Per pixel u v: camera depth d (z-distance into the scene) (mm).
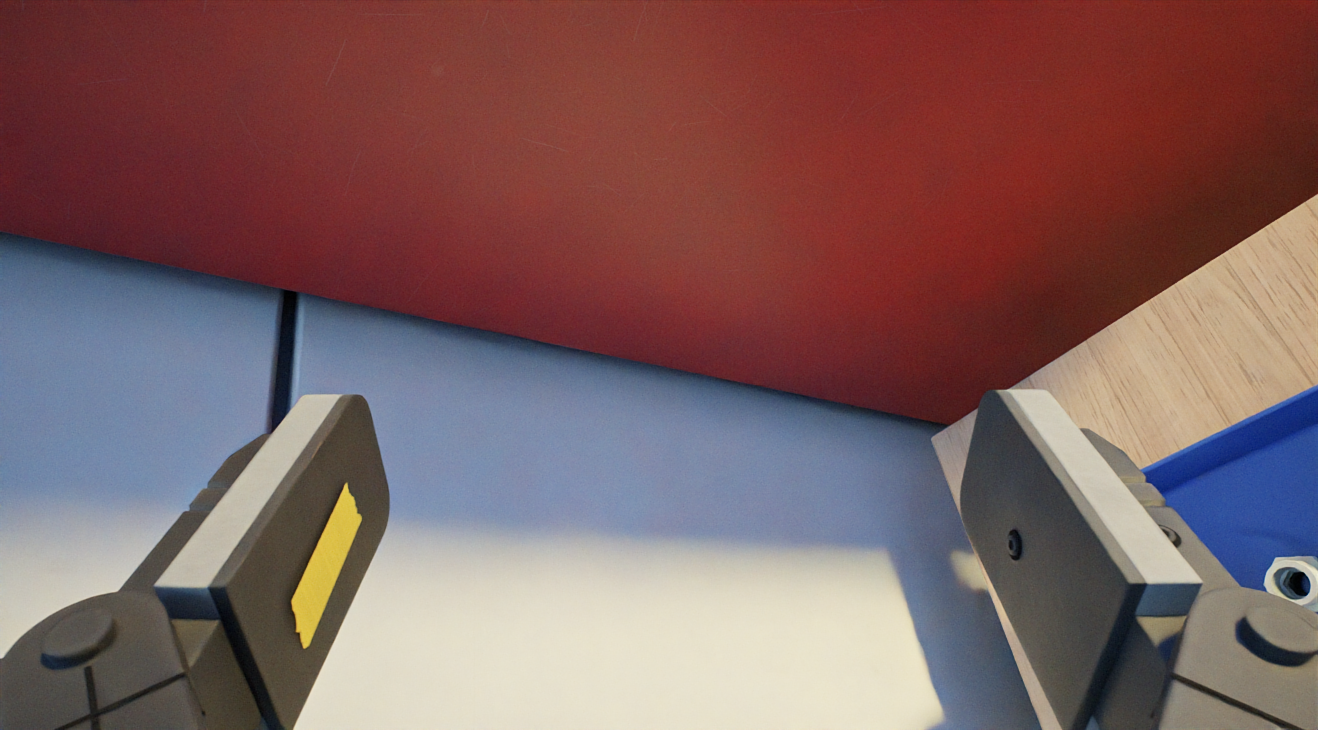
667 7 316
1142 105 409
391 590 386
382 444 426
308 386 420
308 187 362
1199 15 365
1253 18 372
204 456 371
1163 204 487
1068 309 578
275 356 421
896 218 455
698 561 503
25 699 58
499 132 355
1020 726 588
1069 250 513
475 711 378
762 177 408
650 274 460
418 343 474
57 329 365
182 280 412
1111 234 505
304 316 441
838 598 554
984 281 527
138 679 59
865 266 490
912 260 493
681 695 444
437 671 378
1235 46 385
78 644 61
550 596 432
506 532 439
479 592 411
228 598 70
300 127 334
